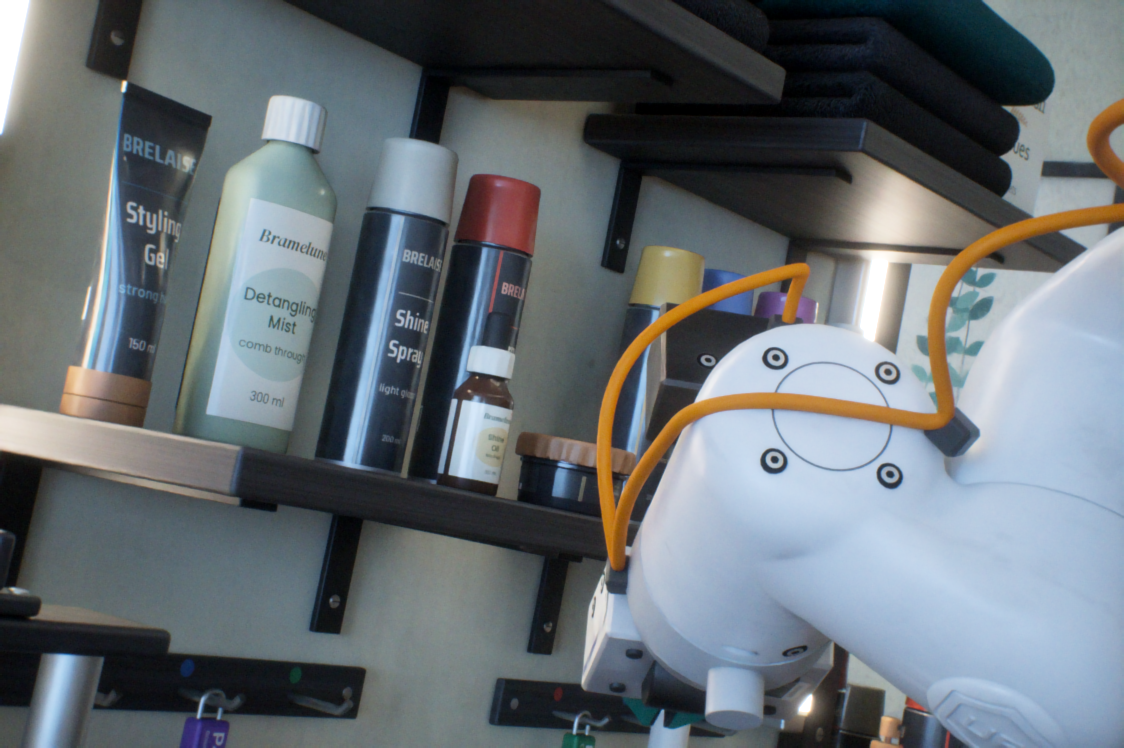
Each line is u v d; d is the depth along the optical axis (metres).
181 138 0.968
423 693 1.263
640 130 1.305
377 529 1.212
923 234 1.435
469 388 1.005
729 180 1.368
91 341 0.932
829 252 1.562
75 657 0.569
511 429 1.308
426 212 1.082
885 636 0.544
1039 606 0.524
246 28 1.087
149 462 0.844
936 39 1.270
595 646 0.688
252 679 1.126
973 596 0.527
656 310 1.291
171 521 1.079
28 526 0.996
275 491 0.828
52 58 0.988
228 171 1.014
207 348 0.995
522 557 1.331
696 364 0.688
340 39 1.145
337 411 1.074
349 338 1.079
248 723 1.141
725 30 1.090
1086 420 0.555
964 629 0.528
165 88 1.046
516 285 1.148
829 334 0.561
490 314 1.018
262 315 1.000
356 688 1.197
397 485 0.889
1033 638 0.522
